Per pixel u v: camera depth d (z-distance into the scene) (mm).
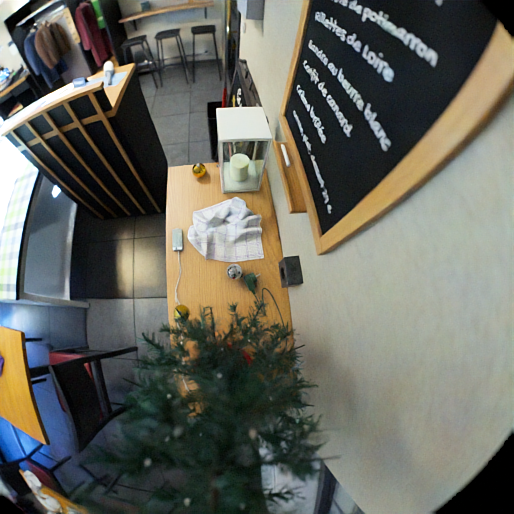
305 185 457
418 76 111
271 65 577
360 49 175
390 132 184
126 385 1230
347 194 306
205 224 755
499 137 51
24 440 751
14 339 636
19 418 453
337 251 377
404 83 134
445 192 131
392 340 211
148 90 2302
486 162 74
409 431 119
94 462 95
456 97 78
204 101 2175
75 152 849
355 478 166
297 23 318
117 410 897
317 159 394
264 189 851
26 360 627
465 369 81
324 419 374
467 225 107
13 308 1350
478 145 78
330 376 384
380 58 150
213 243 749
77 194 1210
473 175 92
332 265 400
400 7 74
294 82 418
